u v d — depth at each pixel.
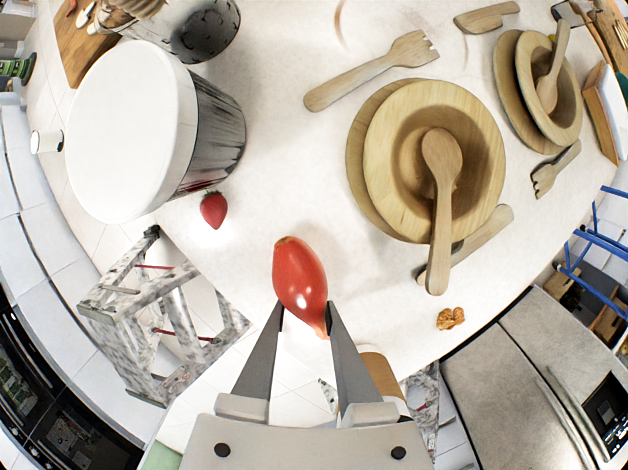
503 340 1.074
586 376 0.427
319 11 0.134
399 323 0.215
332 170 0.174
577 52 0.098
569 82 0.098
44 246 0.886
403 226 0.149
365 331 0.219
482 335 1.235
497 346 1.080
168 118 0.073
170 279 0.658
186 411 1.820
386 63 0.141
